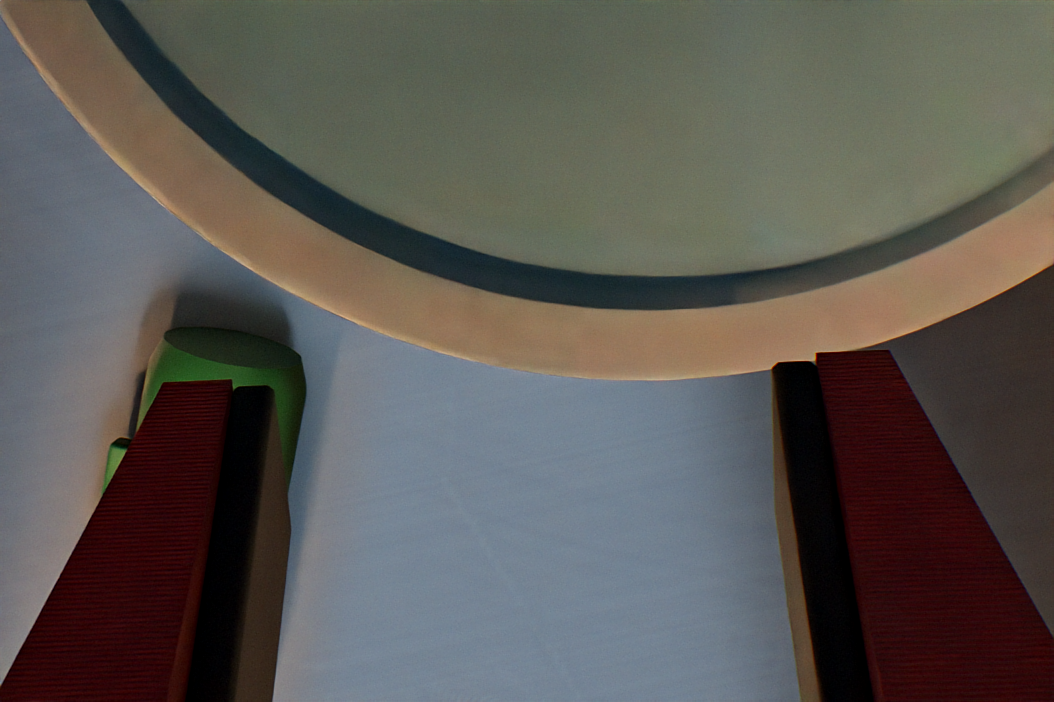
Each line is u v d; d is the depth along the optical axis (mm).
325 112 186
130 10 184
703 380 298
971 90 189
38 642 117
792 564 126
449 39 186
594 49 186
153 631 117
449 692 304
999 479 303
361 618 301
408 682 303
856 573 117
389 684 303
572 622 303
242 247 186
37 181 289
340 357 295
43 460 295
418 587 301
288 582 300
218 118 186
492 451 298
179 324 293
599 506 300
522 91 187
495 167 188
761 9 186
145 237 291
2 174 289
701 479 300
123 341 293
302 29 185
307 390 296
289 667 302
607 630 303
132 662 115
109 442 295
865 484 122
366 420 297
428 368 296
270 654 129
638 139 188
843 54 187
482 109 187
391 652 302
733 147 188
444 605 302
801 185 189
